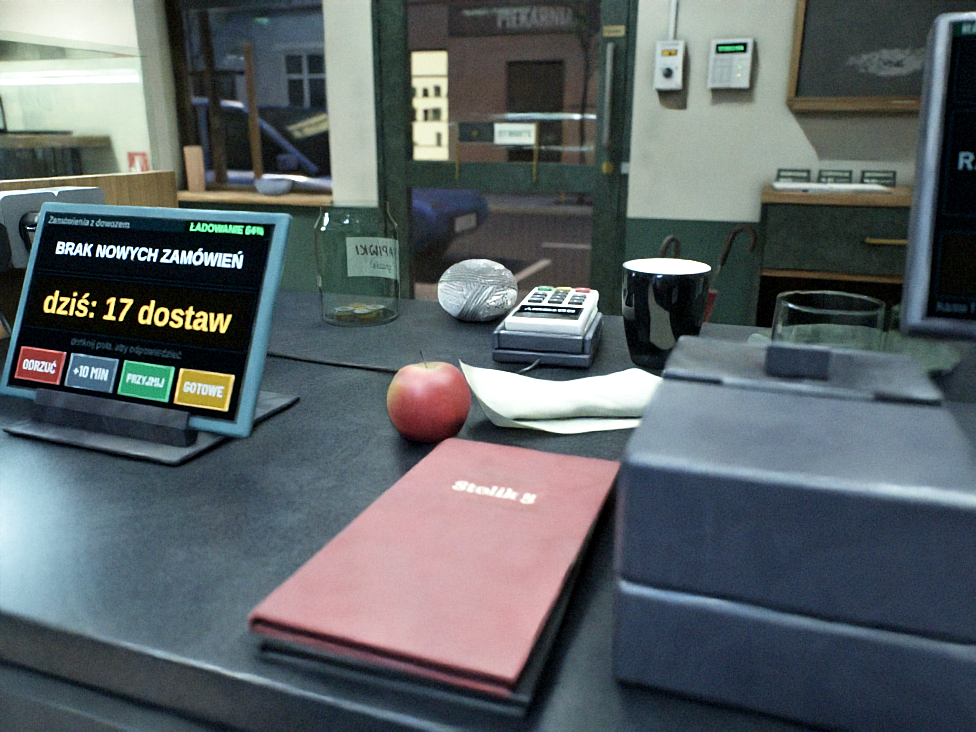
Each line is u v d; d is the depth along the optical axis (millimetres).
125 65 3321
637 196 2761
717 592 298
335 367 770
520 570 377
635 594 310
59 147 3417
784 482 278
